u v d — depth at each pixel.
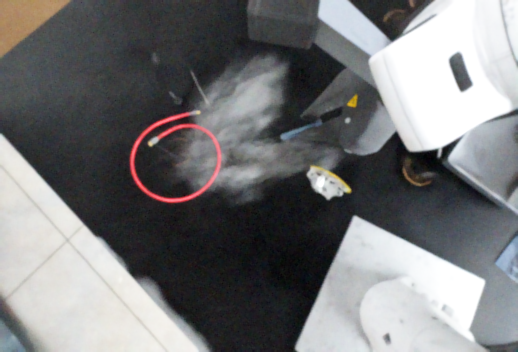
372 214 0.513
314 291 0.489
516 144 0.536
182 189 0.522
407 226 0.509
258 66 0.568
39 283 1.337
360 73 0.171
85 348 1.285
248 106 0.552
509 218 0.511
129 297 1.325
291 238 0.505
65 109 0.552
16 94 0.558
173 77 0.564
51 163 0.532
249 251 0.501
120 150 0.536
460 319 0.462
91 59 0.572
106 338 1.292
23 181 1.428
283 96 0.556
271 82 0.562
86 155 0.534
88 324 1.303
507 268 0.494
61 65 0.569
